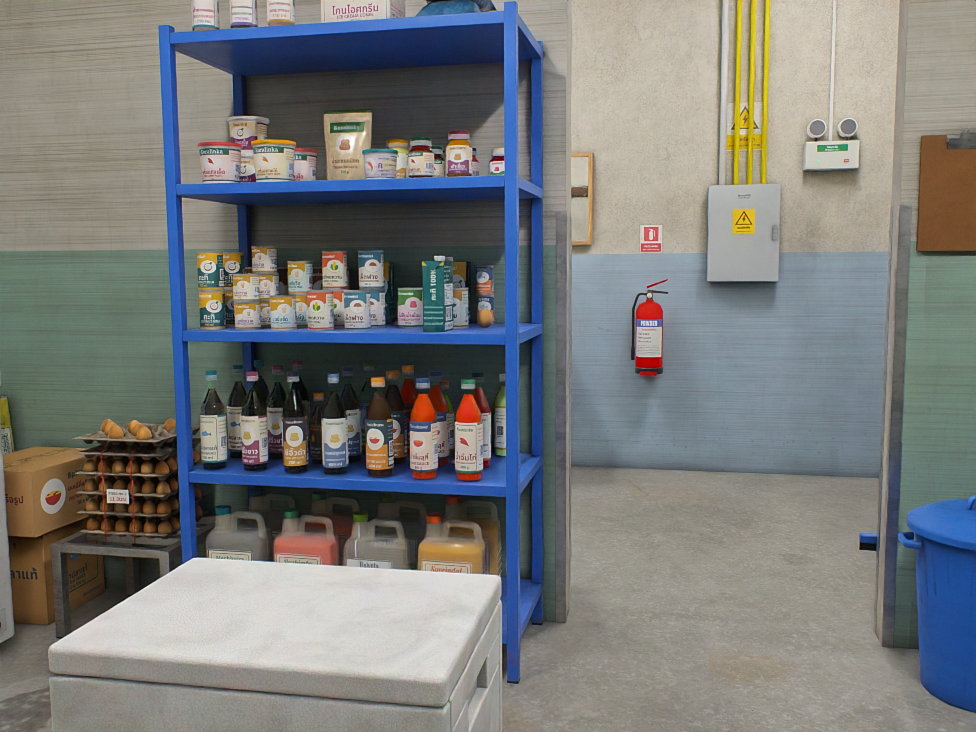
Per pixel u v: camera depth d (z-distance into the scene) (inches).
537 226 109.13
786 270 191.28
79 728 42.06
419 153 96.30
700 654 105.61
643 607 120.24
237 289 102.24
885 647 107.19
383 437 99.94
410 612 45.74
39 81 122.37
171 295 102.02
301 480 101.23
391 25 93.65
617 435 202.46
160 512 110.40
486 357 113.63
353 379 117.62
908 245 102.06
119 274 122.99
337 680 39.28
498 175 93.08
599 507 170.12
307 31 95.57
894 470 104.94
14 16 122.11
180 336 102.34
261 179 101.03
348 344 117.24
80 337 125.26
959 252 101.12
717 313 195.15
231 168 102.47
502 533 115.67
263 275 106.51
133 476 110.77
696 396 197.95
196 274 120.63
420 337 96.59
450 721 39.63
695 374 197.49
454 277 108.99
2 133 124.38
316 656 40.64
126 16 118.76
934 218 100.72
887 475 105.65
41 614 115.43
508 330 94.45
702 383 197.38
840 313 189.97
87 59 120.57
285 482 101.66
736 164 189.46
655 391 199.67
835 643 108.42
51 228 124.38
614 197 197.03
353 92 113.53
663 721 90.16
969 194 99.76
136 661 41.09
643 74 193.03
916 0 99.31
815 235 189.35
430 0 97.20
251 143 101.26
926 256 101.87
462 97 110.76
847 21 183.72
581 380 202.81
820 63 185.60
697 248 194.56
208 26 100.83
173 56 99.70
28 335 126.94
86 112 121.42
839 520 160.42
